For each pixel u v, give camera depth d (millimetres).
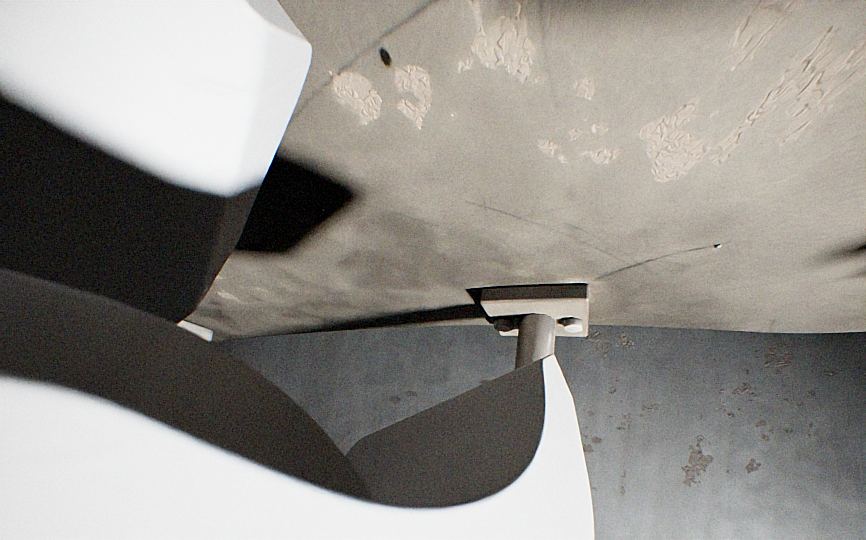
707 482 249
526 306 192
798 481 218
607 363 302
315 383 456
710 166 84
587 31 60
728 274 133
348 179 116
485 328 362
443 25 62
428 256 171
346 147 99
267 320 318
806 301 139
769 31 60
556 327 217
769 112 70
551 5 57
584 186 105
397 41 66
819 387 222
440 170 108
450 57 68
